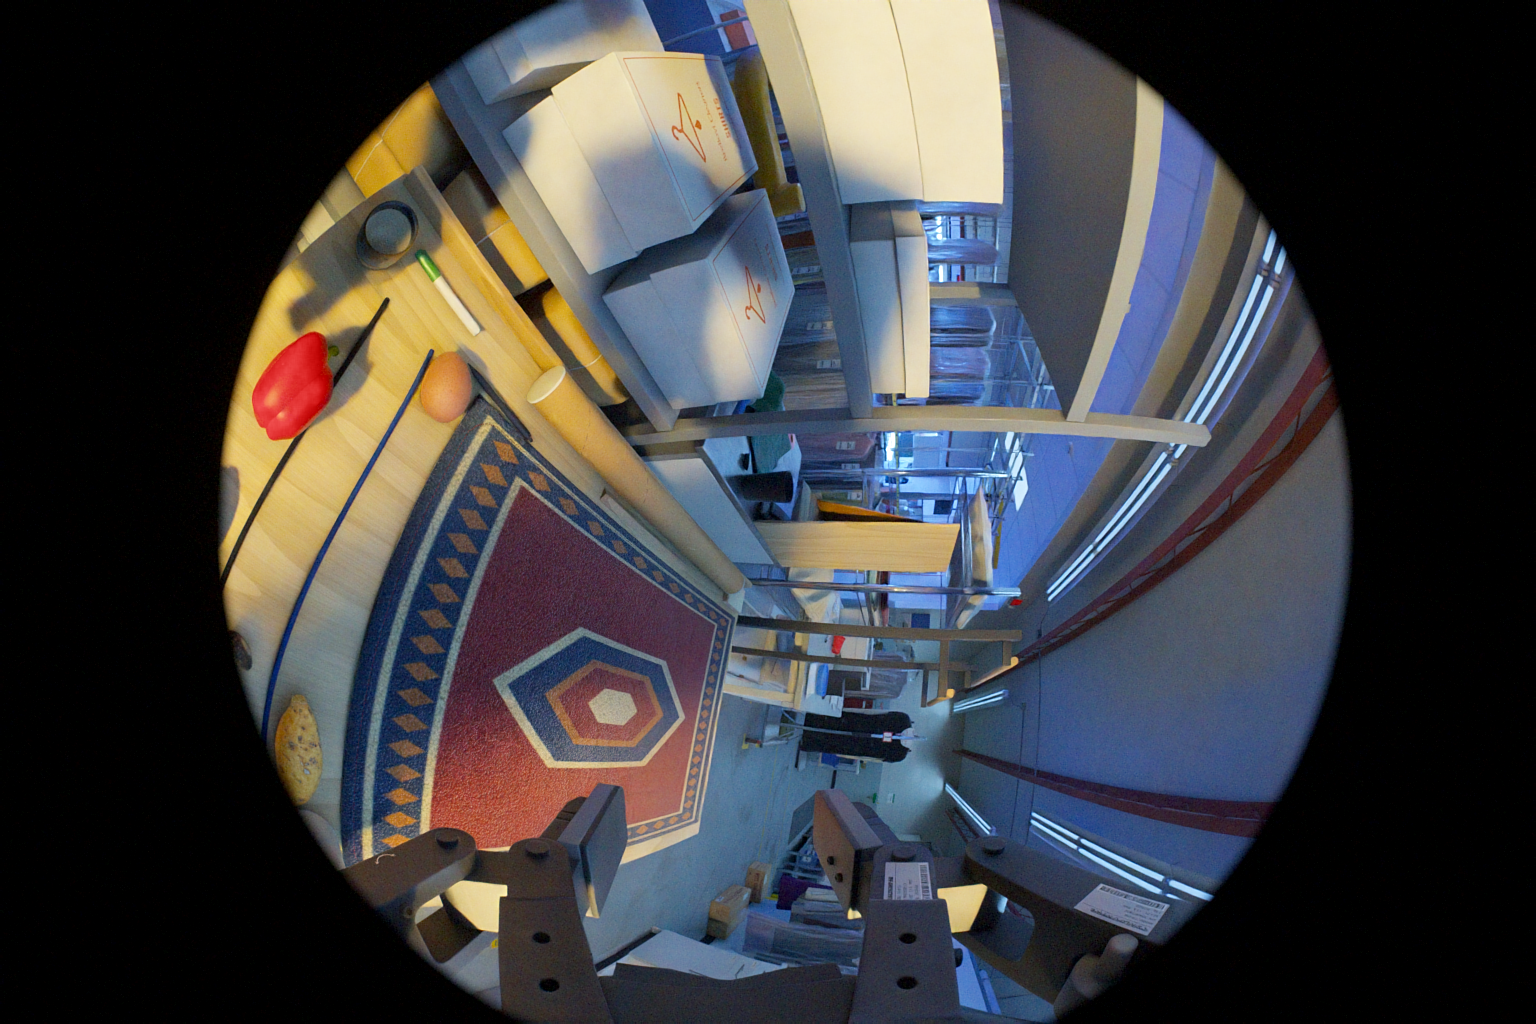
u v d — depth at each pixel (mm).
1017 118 343
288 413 125
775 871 4214
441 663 317
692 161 341
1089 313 354
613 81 199
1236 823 520
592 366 606
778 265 666
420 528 304
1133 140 142
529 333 404
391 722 238
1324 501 529
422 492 305
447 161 265
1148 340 1472
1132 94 102
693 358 553
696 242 457
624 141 265
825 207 307
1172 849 990
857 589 1138
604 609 606
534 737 434
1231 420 1152
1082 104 178
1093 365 386
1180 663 1554
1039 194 389
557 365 459
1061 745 3104
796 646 1841
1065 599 3670
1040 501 3694
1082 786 2370
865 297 425
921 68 175
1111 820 1772
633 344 537
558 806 446
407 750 248
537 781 421
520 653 433
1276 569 840
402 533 283
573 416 469
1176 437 427
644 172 301
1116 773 1955
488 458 391
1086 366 392
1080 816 2252
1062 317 437
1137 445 1995
